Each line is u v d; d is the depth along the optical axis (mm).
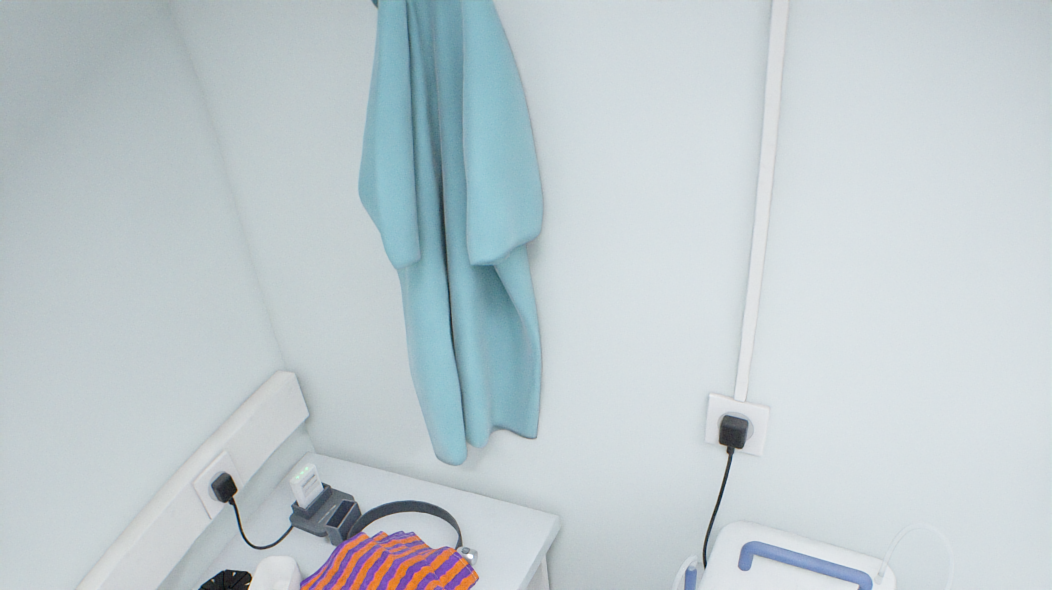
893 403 821
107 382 826
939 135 551
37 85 605
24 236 638
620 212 765
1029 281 622
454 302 860
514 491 1227
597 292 866
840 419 872
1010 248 606
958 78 503
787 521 1043
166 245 836
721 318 830
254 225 952
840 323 770
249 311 1055
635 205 752
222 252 945
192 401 1003
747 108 612
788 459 956
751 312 794
